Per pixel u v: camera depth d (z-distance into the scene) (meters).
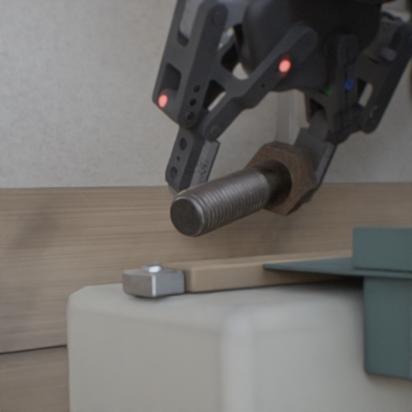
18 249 0.487
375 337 0.204
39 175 0.524
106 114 0.545
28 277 0.492
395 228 0.193
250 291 0.222
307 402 0.200
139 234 0.529
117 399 0.227
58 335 0.505
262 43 0.415
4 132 0.510
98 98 0.542
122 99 0.551
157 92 0.428
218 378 0.193
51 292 0.500
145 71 0.559
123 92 0.551
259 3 0.404
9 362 0.463
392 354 0.201
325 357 0.202
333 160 0.651
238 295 0.214
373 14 0.436
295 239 0.597
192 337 0.199
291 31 0.416
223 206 0.433
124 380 0.224
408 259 0.190
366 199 0.631
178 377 0.205
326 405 0.203
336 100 0.451
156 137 0.567
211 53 0.404
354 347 0.207
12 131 0.512
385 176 0.681
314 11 0.418
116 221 0.520
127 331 0.221
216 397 0.194
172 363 0.206
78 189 0.505
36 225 0.492
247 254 0.575
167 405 0.209
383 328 0.202
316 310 0.201
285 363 0.195
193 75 0.406
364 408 0.210
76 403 0.245
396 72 0.466
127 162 0.556
